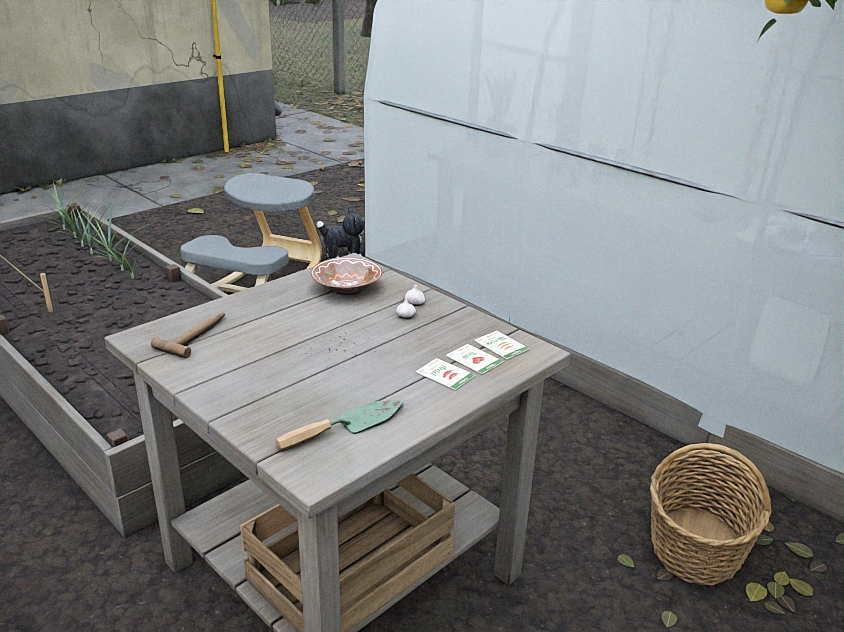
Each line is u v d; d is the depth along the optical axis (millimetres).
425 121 3279
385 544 2044
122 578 2181
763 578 2254
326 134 6453
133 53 5219
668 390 2810
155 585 2162
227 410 1633
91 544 2292
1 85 4719
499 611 2119
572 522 2437
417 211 3492
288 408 1646
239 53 5776
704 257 2542
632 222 2709
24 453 2655
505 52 2919
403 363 1823
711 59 2401
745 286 2461
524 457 1991
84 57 5005
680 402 2773
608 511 2487
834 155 2190
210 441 1754
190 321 1972
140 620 2056
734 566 2200
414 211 3505
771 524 2450
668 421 2835
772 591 2206
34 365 2653
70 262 3406
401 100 3342
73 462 2474
